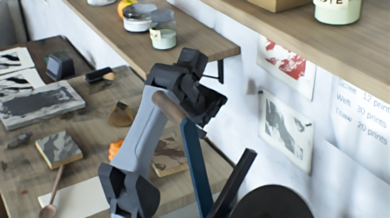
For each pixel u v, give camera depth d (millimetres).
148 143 1007
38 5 3611
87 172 1545
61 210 1406
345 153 1070
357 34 682
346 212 1133
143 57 1296
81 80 2063
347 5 688
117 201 1030
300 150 1214
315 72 1082
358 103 993
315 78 1092
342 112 1043
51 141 1657
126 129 1737
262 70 1268
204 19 1462
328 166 1142
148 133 1003
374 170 1006
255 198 784
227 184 837
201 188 928
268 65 1229
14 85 2573
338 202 1148
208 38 1377
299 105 1172
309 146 1180
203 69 1138
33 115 1808
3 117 1807
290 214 727
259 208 773
